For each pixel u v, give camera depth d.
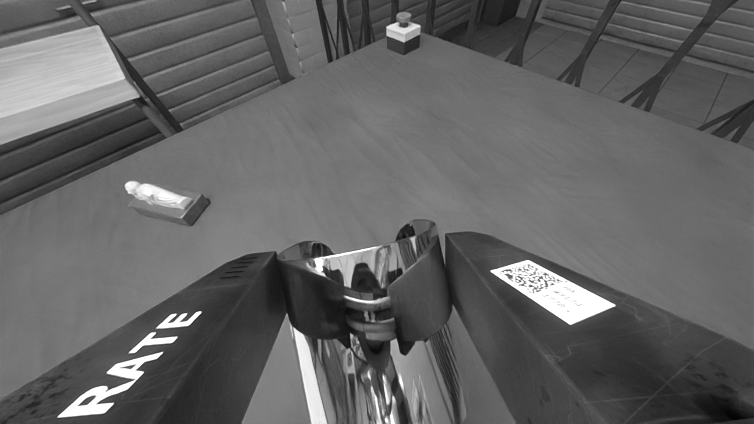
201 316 0.061
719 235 0.373
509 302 0.057
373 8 1.688
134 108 1.129
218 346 0.055
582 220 0.394
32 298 0.345
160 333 0.056
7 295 0.348
